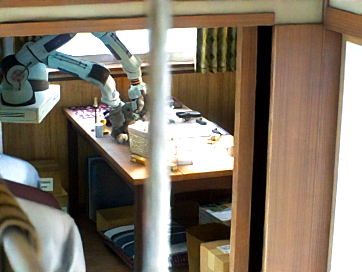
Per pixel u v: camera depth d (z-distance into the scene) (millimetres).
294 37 2253
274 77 2263
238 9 2198
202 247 2964
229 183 4499
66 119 5655
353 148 2297
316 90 2315
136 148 4625
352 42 2260
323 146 2373
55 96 4658
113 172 5526
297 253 2428
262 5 2218
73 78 5600
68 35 4236
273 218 2371
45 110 4422
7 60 4237
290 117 2309
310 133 2343
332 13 2234
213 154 4662
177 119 5345
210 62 5852
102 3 2061
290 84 2284
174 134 4551
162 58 423
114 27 2086
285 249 2410
